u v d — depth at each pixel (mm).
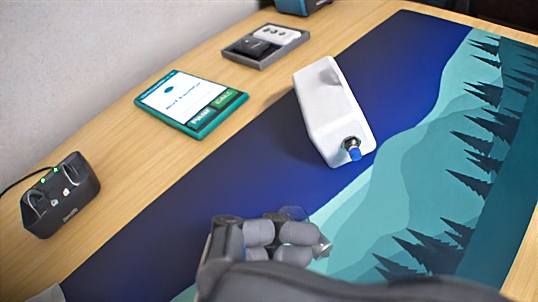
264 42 387
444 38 354
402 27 388
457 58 321
